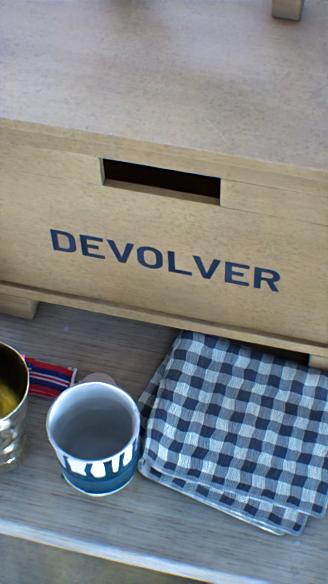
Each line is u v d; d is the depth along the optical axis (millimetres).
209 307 1013
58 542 978
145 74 872
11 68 882
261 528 966
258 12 913
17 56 890
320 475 979
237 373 1044
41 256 1015
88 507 983
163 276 991
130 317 1052
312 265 922
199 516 975
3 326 1102
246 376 1041
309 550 952
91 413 981
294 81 862
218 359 1053
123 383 1059
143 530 969
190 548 957
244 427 1009
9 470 1003
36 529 972
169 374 1038
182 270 976
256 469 984
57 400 937
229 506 967
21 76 875
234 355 1054
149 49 889
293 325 1002
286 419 1013
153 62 880
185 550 956
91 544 963
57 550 1419
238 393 1031
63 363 1074
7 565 1407
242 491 971
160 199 901
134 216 929
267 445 998
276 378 1038
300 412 1017
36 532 972
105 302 1049
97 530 970
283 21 905
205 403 1026
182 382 1035
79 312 1109
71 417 969
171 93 858
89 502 986
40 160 899
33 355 1081
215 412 1020
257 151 819
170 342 1085
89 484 944
